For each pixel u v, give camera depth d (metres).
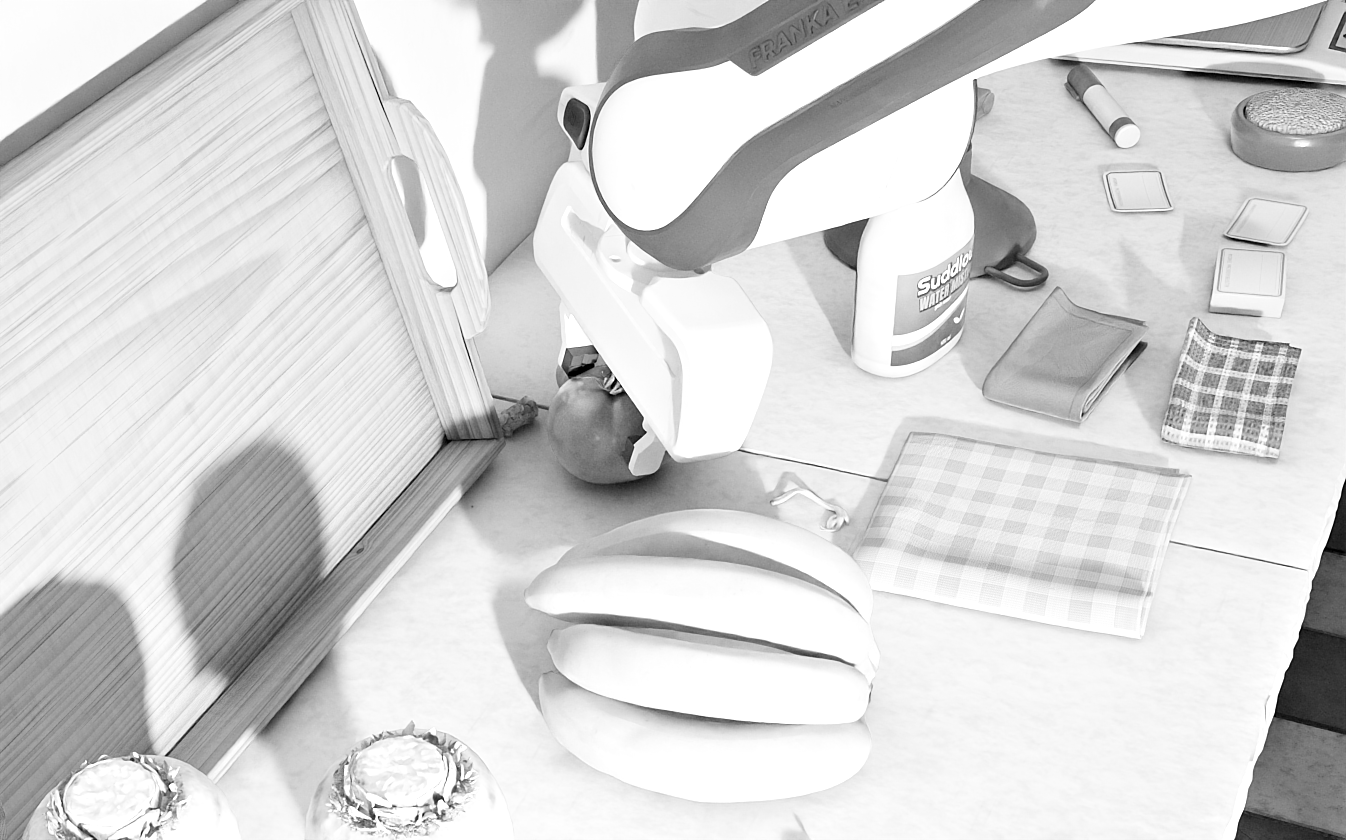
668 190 0.723
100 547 0.849
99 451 0.846
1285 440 0.972
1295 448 0.965
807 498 0.993
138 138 0.856
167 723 0.891
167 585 0.887
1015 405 1.026
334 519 0.990
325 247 0.972
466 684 0.915
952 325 1.066
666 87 0.713
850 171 0.741
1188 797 0.787
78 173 0.827
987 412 1.032
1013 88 1.348
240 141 0.914
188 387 0.892
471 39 1.135
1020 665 0.867
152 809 0.666
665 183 0.723
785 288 1.170
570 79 1.274
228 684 0.926
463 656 0.932
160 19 0.867
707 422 0.893
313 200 0.962
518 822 0.834
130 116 0.798
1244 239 1.130
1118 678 0.851
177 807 0.672
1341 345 1.033
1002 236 1.150
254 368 0.931
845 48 0.646
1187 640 0.864
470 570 0.987
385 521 1.014
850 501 0.985
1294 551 0.902
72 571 0.836
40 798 0.826
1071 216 1.189
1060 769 0.811
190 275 0.889
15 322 0.801
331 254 0.976
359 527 1.008
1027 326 1.058
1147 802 0.789
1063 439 1.002
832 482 1.001
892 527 0.949
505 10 1.164
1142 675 0.850
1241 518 0.927
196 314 0.894
